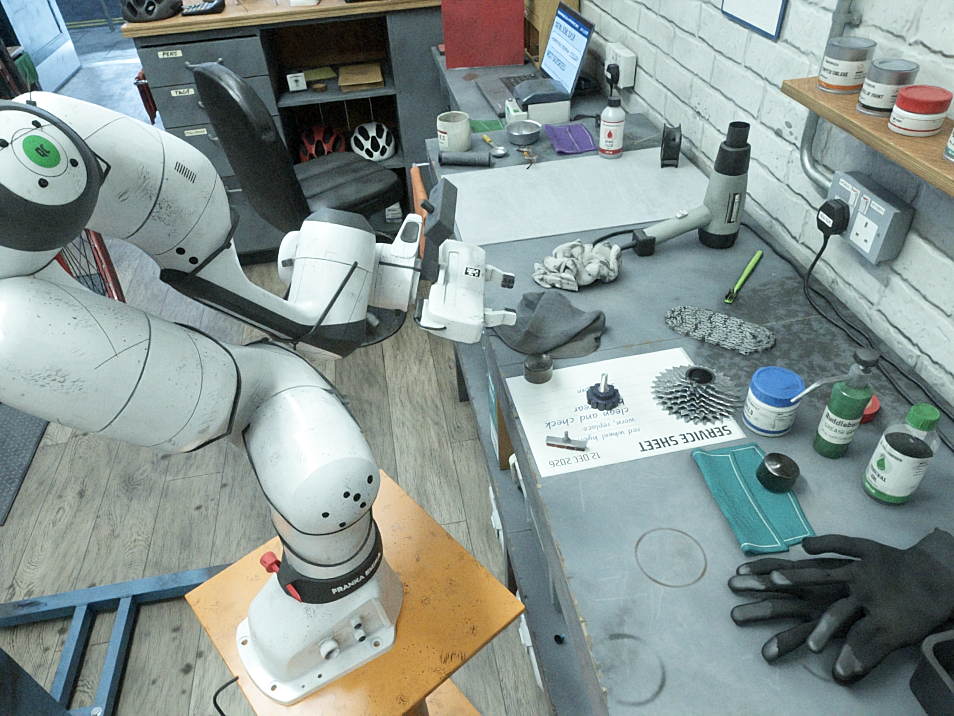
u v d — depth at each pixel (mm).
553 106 1902
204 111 2723
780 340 1098
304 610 807
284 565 810
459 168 1679
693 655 711
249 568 971
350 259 801
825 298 1173
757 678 689
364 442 653
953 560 724
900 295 1038
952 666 673
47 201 452
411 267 895
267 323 741
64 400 501
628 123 1839
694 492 873
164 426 556
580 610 757
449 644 867
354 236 803
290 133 3068
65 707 1636
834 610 686
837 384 848
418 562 962
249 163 2133
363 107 3302
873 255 1023
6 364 471
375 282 893
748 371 1045
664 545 815
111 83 5650
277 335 792
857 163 1085
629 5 1874
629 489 883
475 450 2241
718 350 1087
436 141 1820
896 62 906
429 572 949
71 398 502
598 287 1244
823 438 893
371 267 836
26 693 1384
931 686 634
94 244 1616
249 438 659
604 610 755
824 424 883
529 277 1283
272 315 737
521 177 1612
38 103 537
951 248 930
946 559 726
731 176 1228
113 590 1835
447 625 887
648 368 1063
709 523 836
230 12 2568
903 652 700
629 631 735
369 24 3074
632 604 759
